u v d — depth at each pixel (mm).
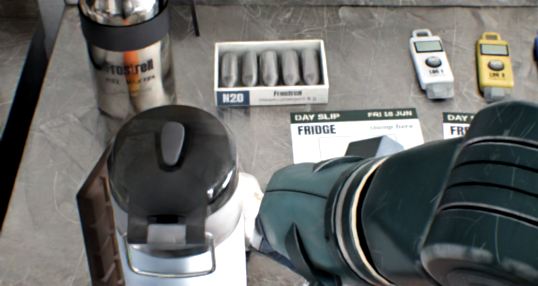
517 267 336
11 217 894
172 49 978
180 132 595
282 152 952
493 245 339
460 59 1052
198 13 1114
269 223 475
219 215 590
